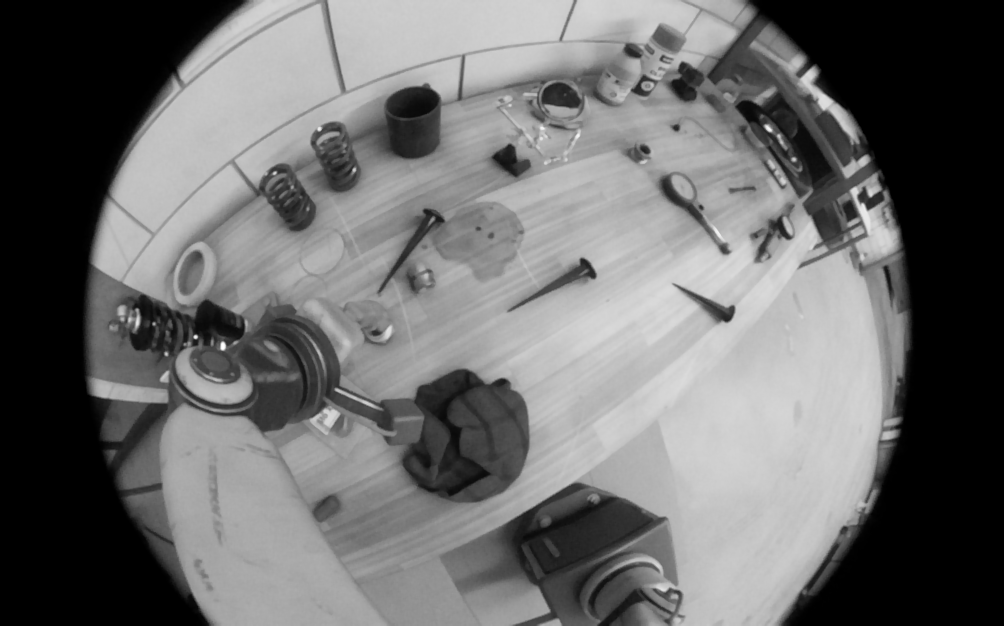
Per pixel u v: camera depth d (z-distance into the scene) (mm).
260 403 137
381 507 382
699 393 1441
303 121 368
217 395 92
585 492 536
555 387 439
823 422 1586
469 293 445
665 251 500
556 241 475
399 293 433
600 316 464
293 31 198
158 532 804
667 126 567
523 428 406
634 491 592
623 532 396
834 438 1600
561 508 526
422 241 449
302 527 73
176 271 360
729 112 645
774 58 528
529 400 432
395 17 270
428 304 436
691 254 508
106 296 230
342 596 57
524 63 484
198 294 364
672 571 362
